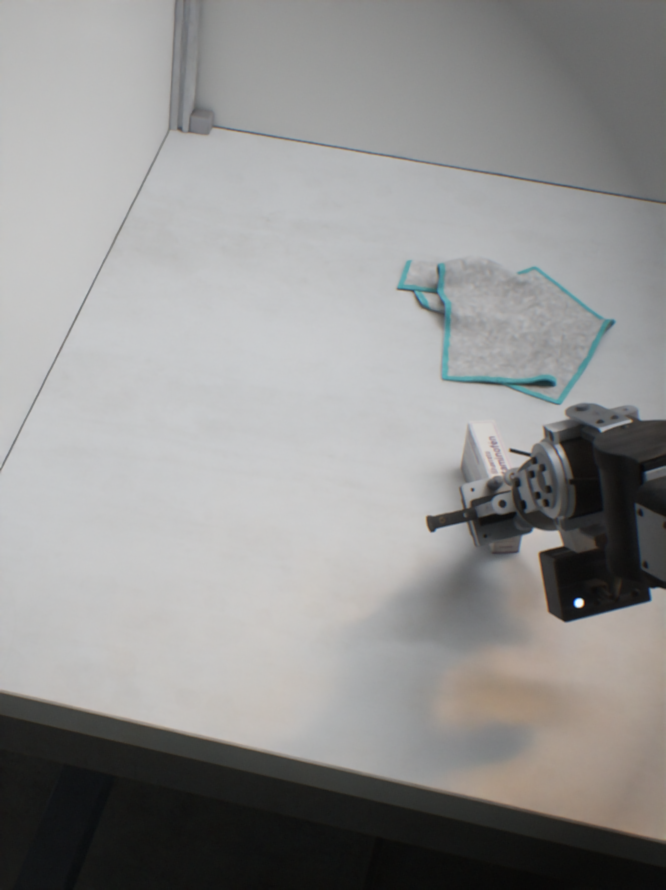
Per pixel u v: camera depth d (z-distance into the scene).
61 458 1.915
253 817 2.605
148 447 1.927
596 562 1.640
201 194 2.219
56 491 1.883
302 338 2.046
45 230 1.895
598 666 1.737
